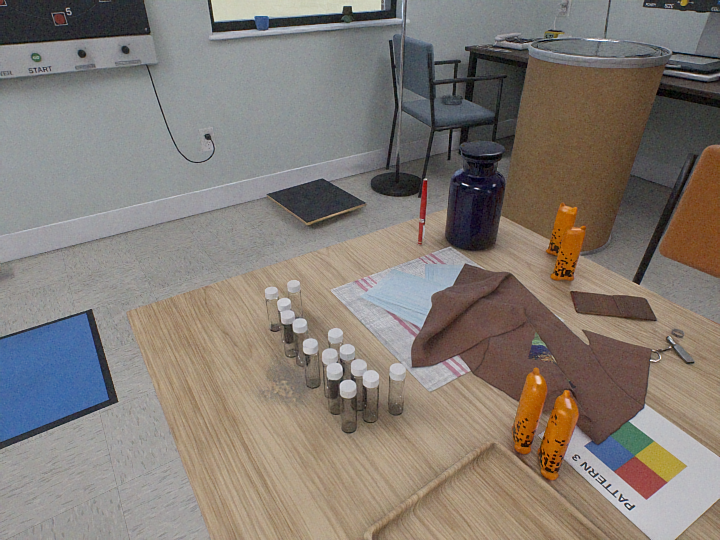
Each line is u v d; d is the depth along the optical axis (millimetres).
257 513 511
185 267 2276
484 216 916
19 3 1890
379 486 537
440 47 3156
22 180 2217
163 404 637
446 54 3209
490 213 916
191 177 2645
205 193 2717
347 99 2955
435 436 592
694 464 557
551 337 742
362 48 2851
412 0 2885
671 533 490
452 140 3588
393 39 2828
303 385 663
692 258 1211
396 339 741
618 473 547
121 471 1373
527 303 813
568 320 780
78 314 1975
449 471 530
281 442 586
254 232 2563
